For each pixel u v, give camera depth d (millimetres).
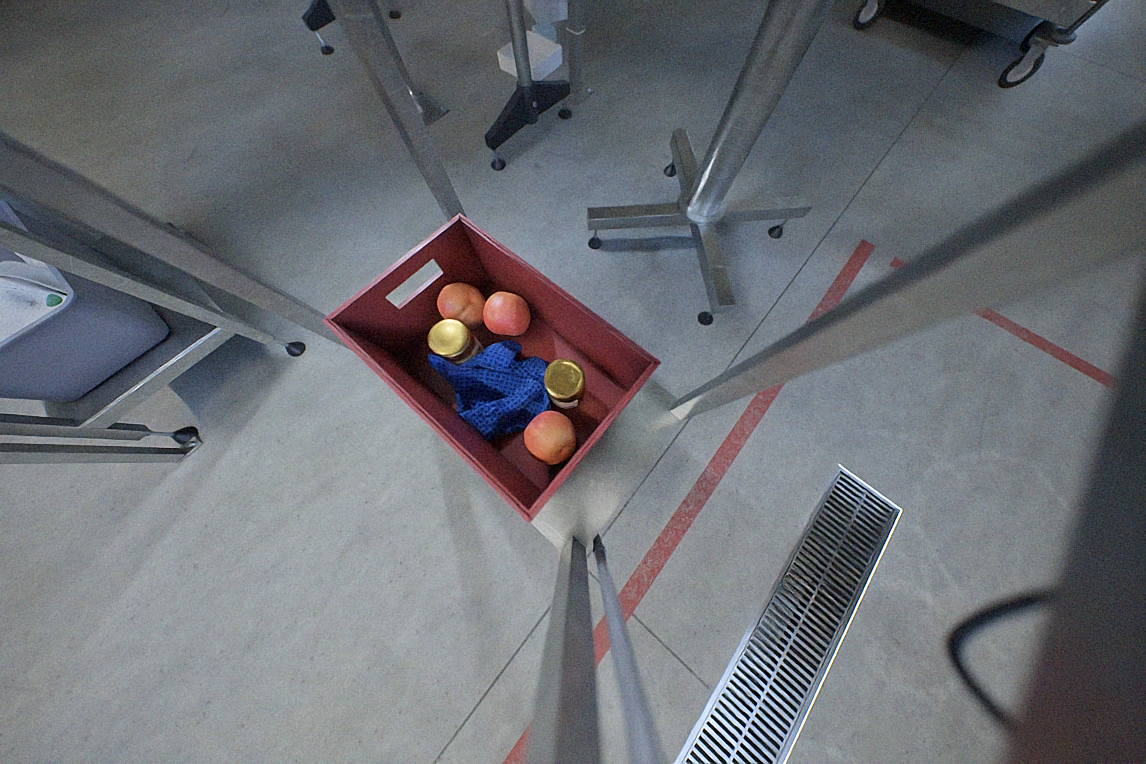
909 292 130
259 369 744
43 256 396
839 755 525
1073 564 56
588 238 881
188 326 592
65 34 1182
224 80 1099
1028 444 699
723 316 801
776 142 1017
